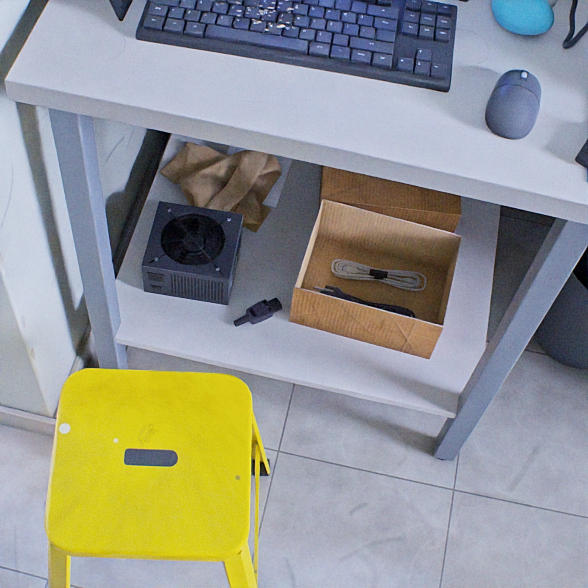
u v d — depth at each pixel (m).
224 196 1.724
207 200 1.714
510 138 1.022
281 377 1.579
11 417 1.642
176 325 1.607
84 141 1.150
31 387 1.535
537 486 1.715
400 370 1.598
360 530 1.643
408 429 1.756
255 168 1.763
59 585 1.240
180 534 1.151
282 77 1.046
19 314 1.330
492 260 1.739
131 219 1.872
